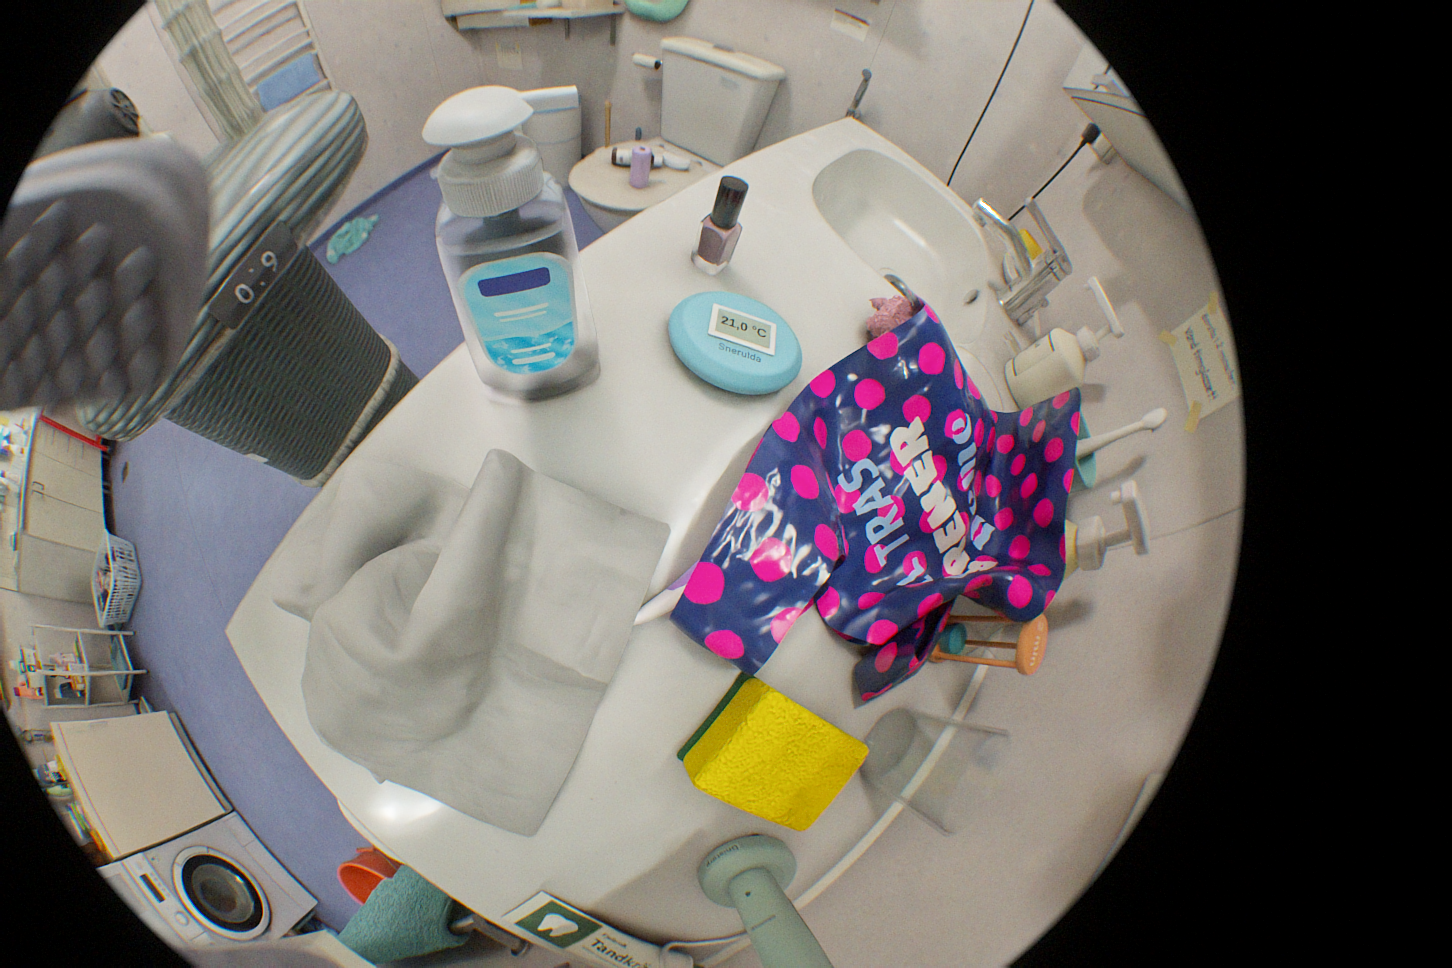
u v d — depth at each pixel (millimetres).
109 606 665
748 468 175
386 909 263
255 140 120
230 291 111
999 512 173
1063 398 120
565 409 225
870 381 186
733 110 746
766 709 141
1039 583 101
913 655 130
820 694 176
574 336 177
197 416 239
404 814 149
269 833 619
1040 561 118
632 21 699
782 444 181
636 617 181
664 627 190
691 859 144
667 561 200
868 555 195
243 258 109
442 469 214
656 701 179
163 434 1146
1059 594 125
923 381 163
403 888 335
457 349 238
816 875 128
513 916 122
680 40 624
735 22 538
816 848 138
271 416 339
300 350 340
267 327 281
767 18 469
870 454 193
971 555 172
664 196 855
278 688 169
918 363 161
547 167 1333
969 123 335
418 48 896
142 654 780
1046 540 117
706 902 129
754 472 173
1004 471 181
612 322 242
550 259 129
